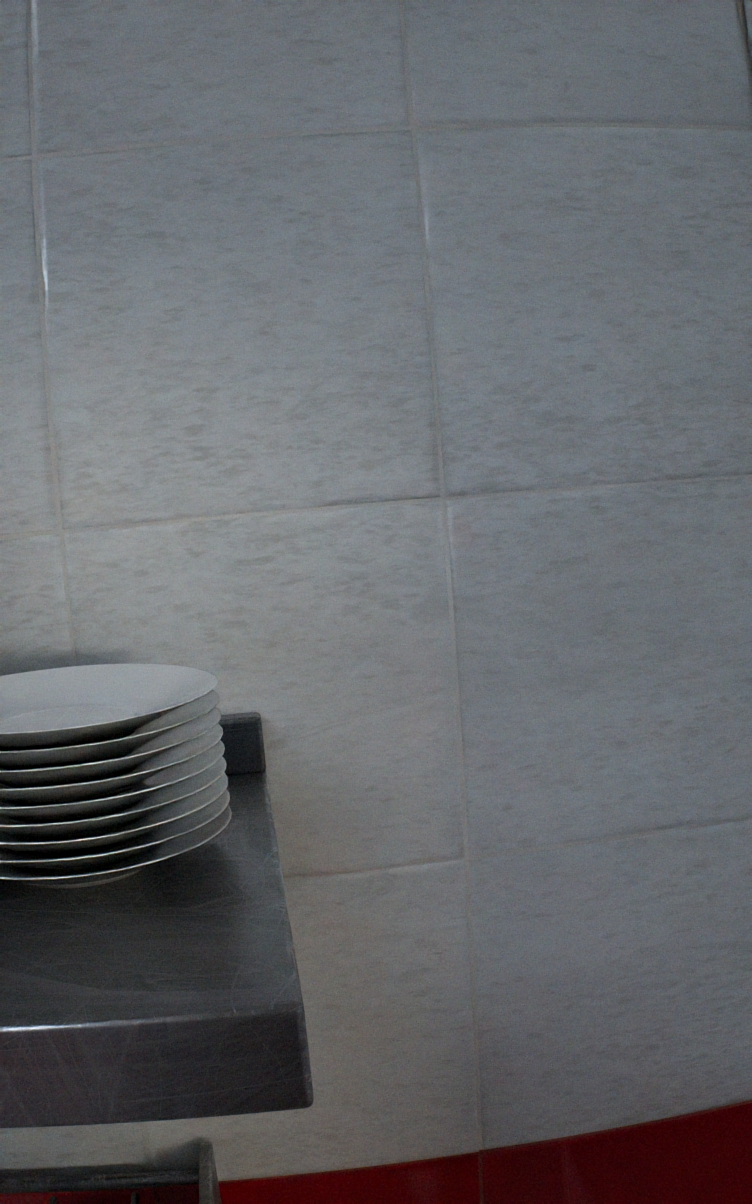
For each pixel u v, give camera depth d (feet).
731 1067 2.433
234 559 2.196
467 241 2.167
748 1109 2.456
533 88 2.143
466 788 2.294
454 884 2.312
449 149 2.142
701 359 2.236
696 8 2.151
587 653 2.283
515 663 2.271
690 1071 2.423
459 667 2.263
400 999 2.332
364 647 2.239
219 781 1.770
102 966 1.389
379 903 2.302
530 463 2.228
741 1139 2.465
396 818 2.284
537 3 2.122
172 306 2.130
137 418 2.148
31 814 1.580
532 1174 2.417
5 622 2.167
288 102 2.104
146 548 2.178
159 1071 1.259
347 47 2.101
